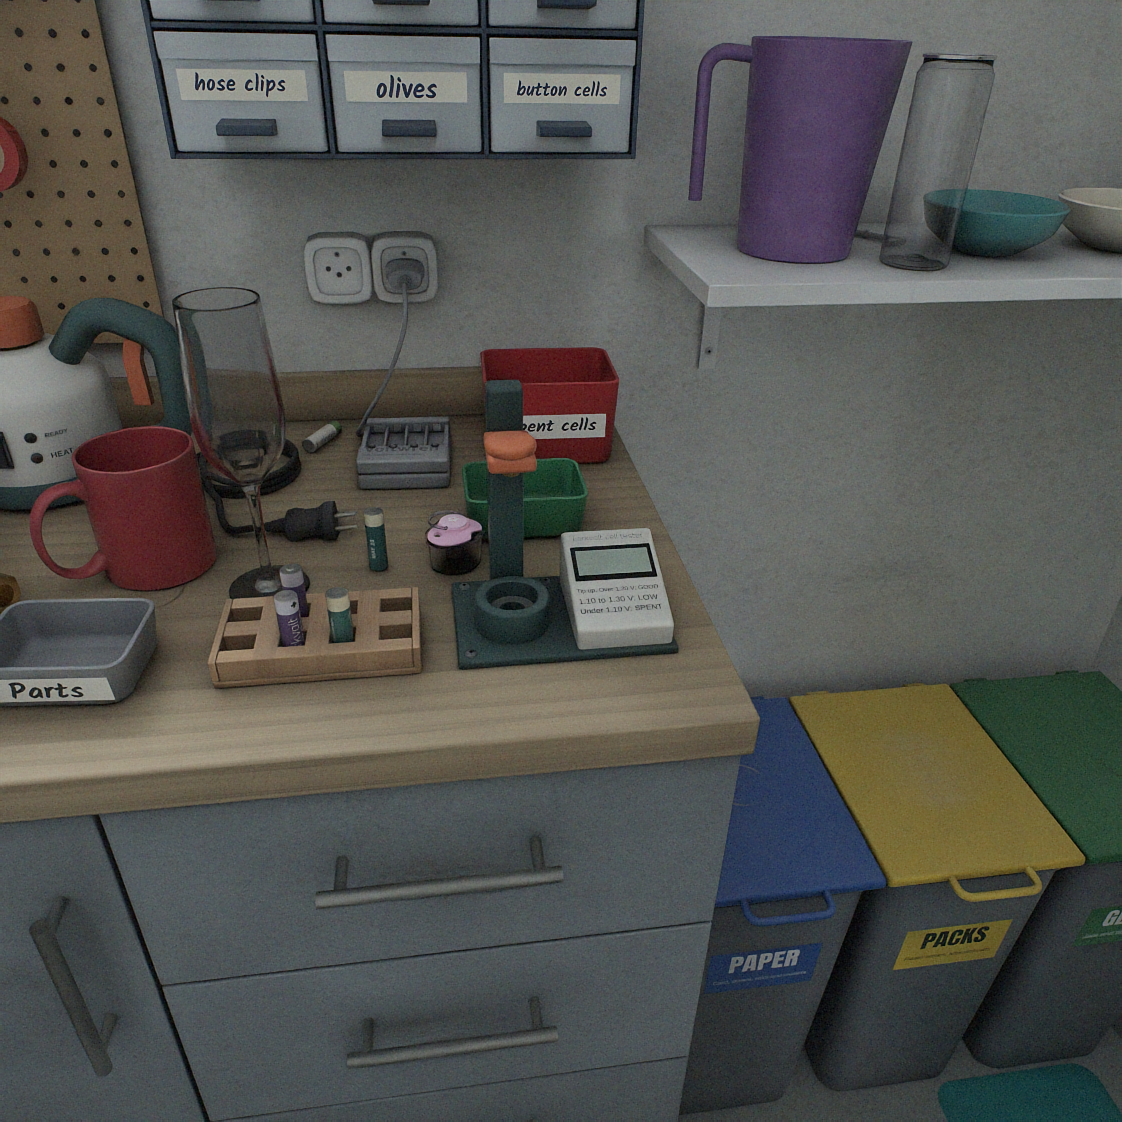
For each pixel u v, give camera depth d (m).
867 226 0.911
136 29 0.752
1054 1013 1.187
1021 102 0.887
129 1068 0.675
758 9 0.811
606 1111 0.812
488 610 0.602
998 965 1.097
